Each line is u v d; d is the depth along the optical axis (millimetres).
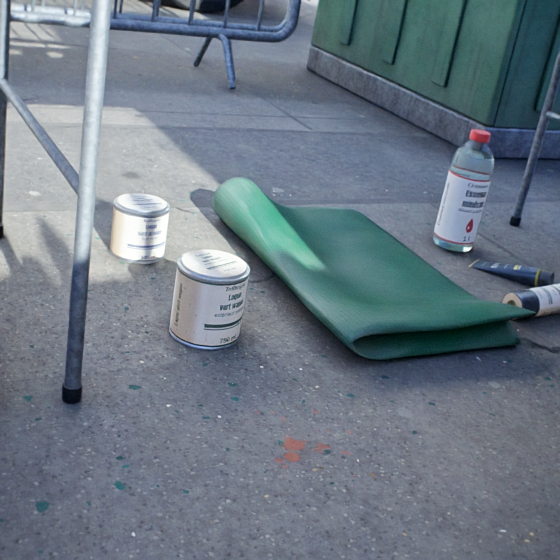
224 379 1205
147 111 2461
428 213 2034
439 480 1072
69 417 1063
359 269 1603
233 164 2131
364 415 1180
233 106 2687
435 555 943
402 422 1180
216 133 2367
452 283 1613
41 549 854
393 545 947
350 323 1296
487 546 971
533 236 2009
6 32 1363
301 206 1928
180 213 1764
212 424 1101
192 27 2883
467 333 1409
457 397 1267
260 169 2130
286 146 2363
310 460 1065
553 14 2482
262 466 1038
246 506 966
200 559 879
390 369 1311
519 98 2564
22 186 1757
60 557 849
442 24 2702
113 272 1459
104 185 1842
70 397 1086
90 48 913
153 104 2546
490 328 1434
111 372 1173
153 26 2815
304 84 3187
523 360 1413
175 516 932
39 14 2640
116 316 1320
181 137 2274
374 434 1142
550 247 1958
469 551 959
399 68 2913
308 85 3182
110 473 979
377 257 1663
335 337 1377
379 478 1055
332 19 3268
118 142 2142
